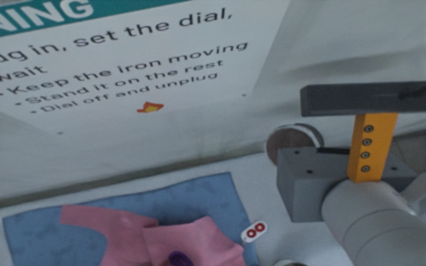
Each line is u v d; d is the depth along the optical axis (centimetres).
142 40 22.3
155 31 21.6
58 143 45.0
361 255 29.0
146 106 36.0
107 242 79.4
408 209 31.6
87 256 78.7
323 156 42.0
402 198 33.4
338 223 33.2
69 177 74.8
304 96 32.3
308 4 23.5
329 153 42.7
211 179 82.6
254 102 46.1
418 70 48.4
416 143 173.6
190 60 27.0
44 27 18.7
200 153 82.1
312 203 38.3
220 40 24.7
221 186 82.2
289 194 39.8
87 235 79.8
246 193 81.9
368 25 29.2
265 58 30.0
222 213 80.8
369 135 32.6
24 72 23.1
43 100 28.5
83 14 18.3
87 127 38.9
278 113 56.4
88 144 49.1
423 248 25.8
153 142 57.6
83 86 27.5
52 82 25.6
